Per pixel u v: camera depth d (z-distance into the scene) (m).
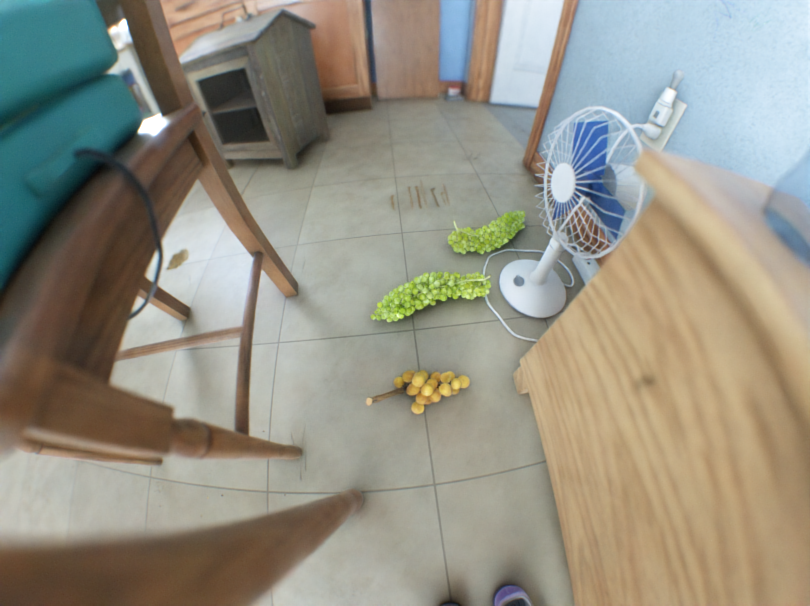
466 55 1.323
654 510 0.149
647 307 0.175
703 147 0.296
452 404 0.473
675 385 0.148
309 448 0.422
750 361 0.092
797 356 0.057
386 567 0.317
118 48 0.548
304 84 0.806
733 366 0.103
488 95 1.405
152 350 0.329
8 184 0.058
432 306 0.590
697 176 0.118
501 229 0.661
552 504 0.367
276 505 0.362
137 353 0.324
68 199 0.113
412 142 1.052
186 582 0.051
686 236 0.132
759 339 0.087
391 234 0.718
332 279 0.631
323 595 0.284
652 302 0.170
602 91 0.489
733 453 0.095
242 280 0.631
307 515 0.178
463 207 0.789
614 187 0.338
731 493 0.090
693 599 0.086
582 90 0.555
